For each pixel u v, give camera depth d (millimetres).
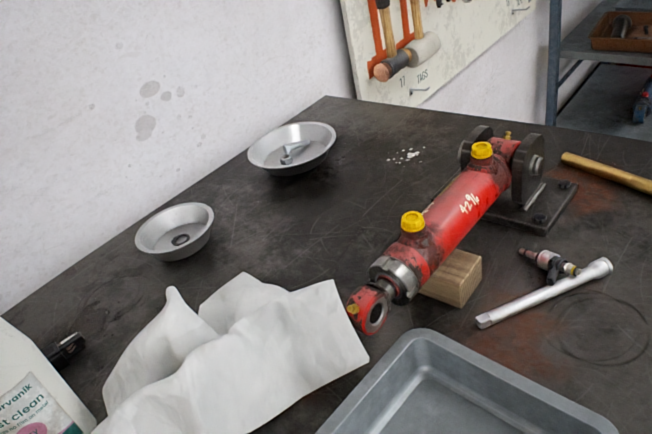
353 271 595
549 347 460
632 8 2021
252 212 746
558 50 1933
